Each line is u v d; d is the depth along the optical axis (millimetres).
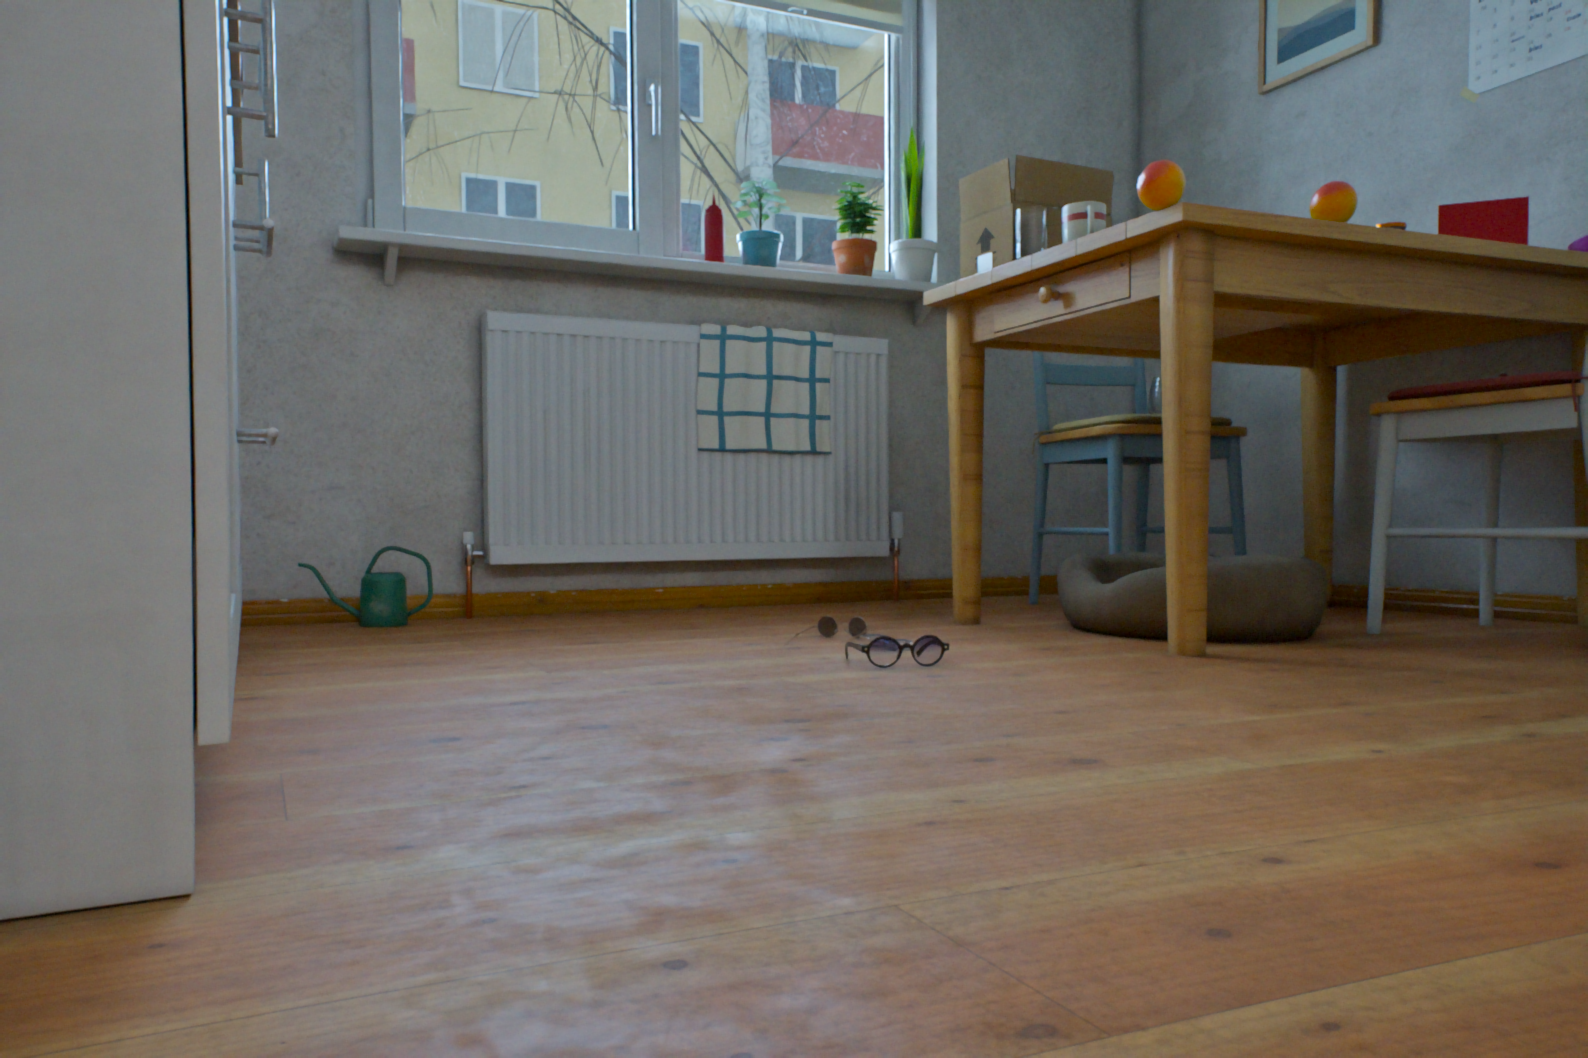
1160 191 1909
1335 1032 531
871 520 3256
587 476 2919
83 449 707
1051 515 3631
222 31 1155
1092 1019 542
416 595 2836
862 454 3238
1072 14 3647
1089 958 616
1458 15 2788
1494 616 2698
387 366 2811
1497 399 2125
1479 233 2317
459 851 824
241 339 2680
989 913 686
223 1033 538
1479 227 2316
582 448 2908
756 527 3106
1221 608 2145
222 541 739
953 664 1865
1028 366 3590
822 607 3115
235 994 581
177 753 728
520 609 2932
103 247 711
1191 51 3551
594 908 699
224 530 739
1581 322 2394
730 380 3066
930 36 3472
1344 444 3067
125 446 716
